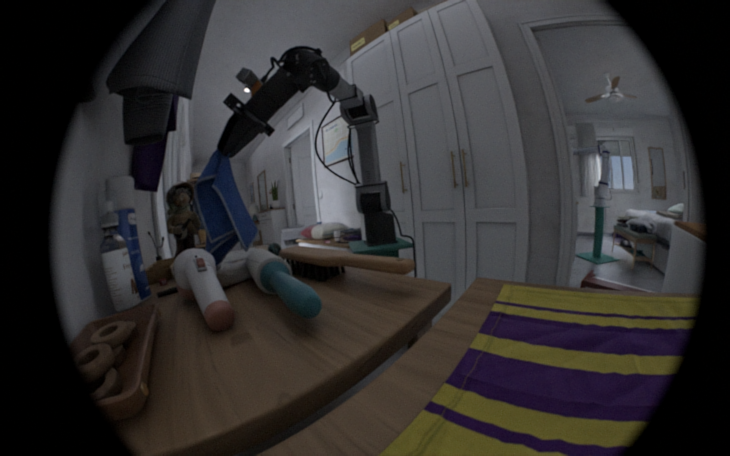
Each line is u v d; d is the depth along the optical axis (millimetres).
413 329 166
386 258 221
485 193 964
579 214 3191
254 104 266
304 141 3464
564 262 917
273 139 3359
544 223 988
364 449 56
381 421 71
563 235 903
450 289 220
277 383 94
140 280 183
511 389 72
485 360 98
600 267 1620
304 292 148
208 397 71
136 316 117
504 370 86
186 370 87
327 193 2386
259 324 161
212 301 141
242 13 823
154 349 96
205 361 101
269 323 163
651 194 1789
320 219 2574
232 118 263
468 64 824
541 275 1037
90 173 99
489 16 800
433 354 114
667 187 1417
